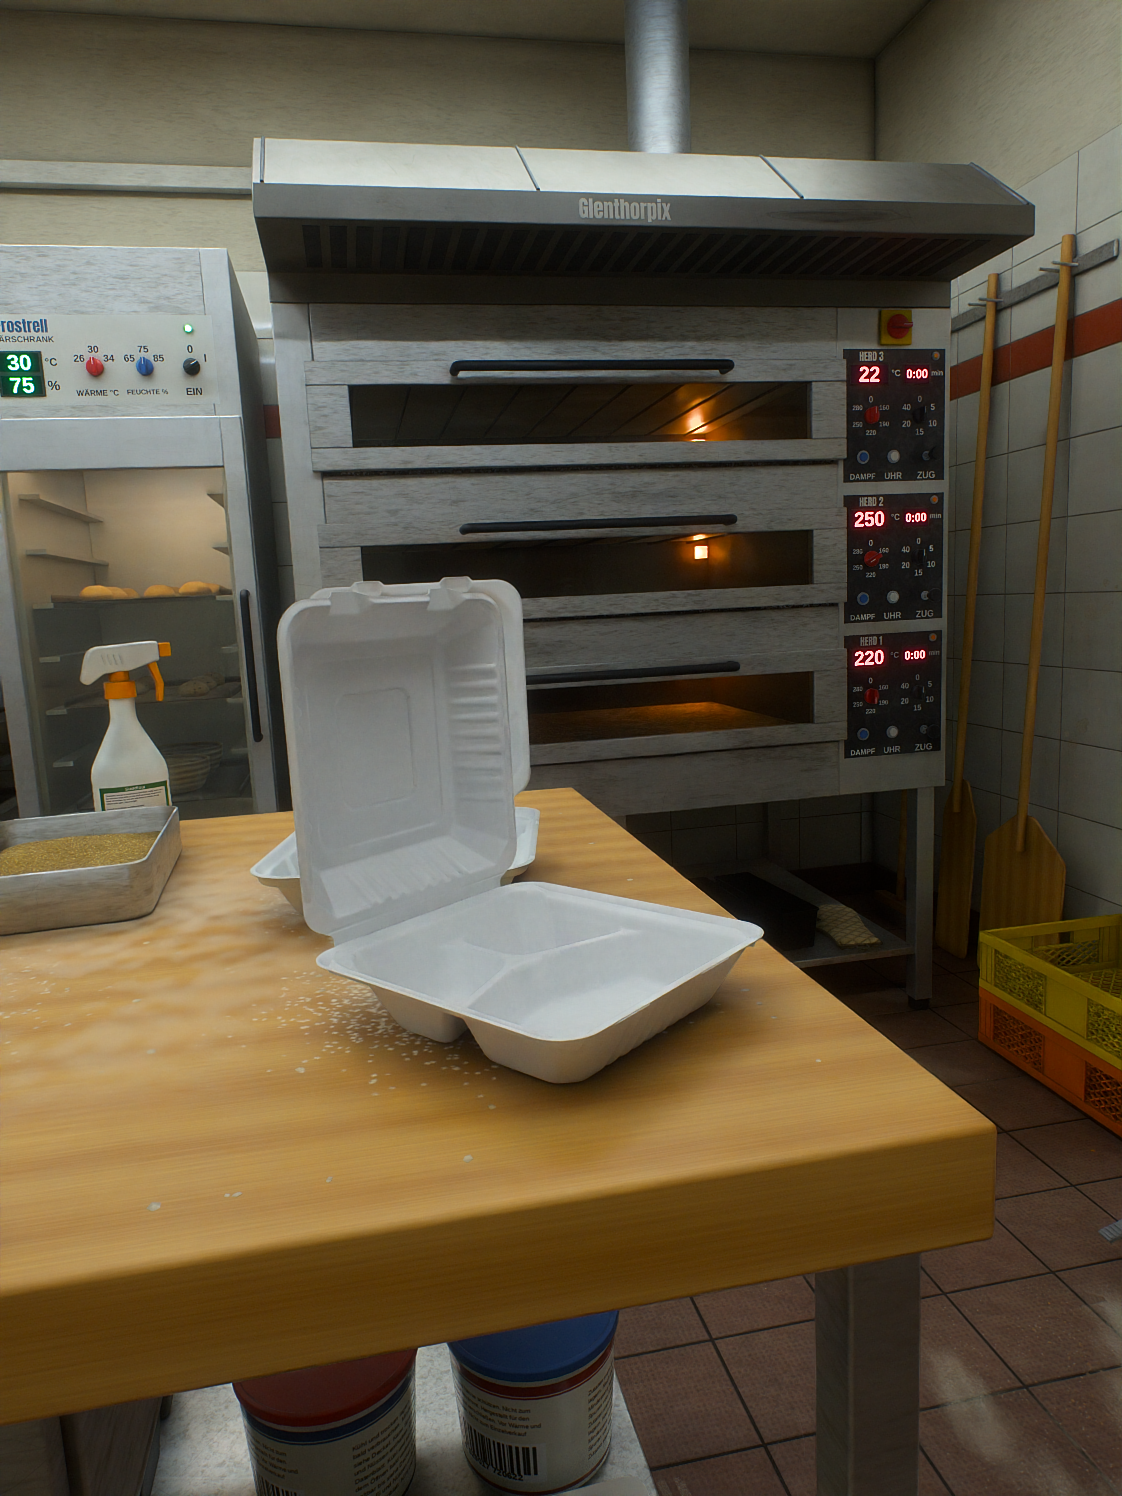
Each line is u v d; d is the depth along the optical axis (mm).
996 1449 1322
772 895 2907
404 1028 587
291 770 585
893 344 2372
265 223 1827
